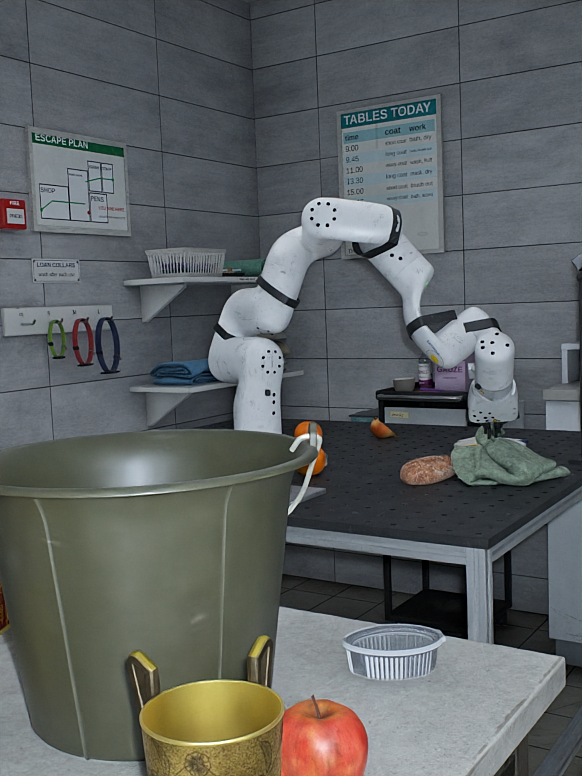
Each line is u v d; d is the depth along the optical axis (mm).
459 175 3341
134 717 731
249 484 727
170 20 3352
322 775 639
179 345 3425
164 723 607
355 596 3624
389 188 3485
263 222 3831
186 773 540
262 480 737
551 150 3151
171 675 729
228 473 941
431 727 784
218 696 625
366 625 1036
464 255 3360
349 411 3692
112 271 3123
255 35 3763
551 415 2760
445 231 3392
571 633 2792
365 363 3630
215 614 736
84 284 3015
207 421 3574
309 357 3771
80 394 3008
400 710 818
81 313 2986
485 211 3300
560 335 3196
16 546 730
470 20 3262
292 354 3815
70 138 2933
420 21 3365
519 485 1858
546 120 3150
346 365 3679
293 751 648
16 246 2777
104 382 3099
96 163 3034
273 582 793
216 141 3593
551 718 2518
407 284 1798
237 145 3709
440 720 796
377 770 715
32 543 717
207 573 724
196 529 711
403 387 3058
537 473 1855
